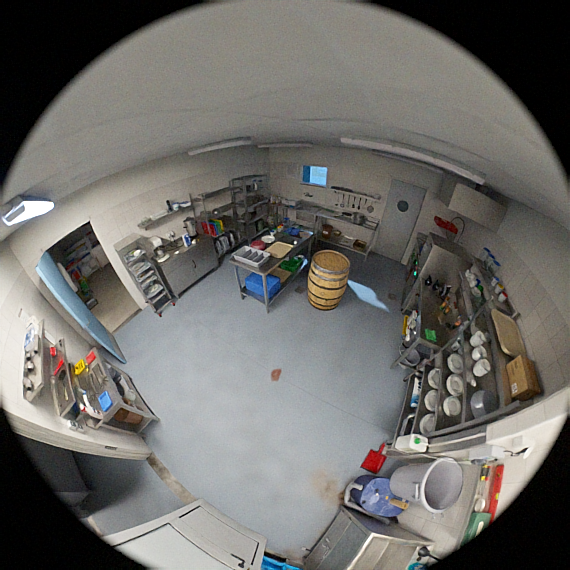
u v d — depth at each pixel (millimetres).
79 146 236
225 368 2346
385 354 2478
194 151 1984
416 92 186
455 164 781
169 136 736
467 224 2193
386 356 2452
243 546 582
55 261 2131
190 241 3094
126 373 2083
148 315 2971
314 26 67
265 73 218
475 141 284
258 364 2414
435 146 655
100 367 1294
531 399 372
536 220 587
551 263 444
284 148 4001
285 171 4473
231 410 1931
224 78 218
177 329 2781
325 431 1759
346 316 3036
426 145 730
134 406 1467
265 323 2932
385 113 411
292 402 2036
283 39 100
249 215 4451
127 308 3078
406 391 1879
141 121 329
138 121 317
